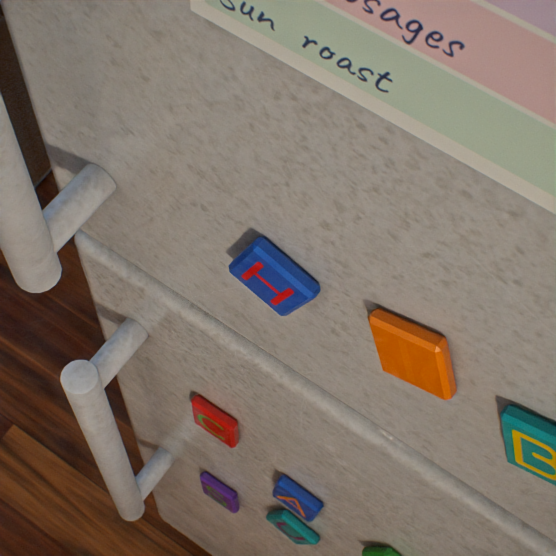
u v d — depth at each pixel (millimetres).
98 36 382
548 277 324
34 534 1172
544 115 267
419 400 459
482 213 319
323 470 628
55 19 392
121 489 770
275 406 590
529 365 375
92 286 627
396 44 281
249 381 584
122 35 371
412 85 291
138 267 554
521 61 257
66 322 1293
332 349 475
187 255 495
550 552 511
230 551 1031
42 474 1204
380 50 287
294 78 325
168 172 436
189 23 338
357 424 539
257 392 590
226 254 465
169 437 811
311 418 567
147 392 744
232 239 449
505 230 319
